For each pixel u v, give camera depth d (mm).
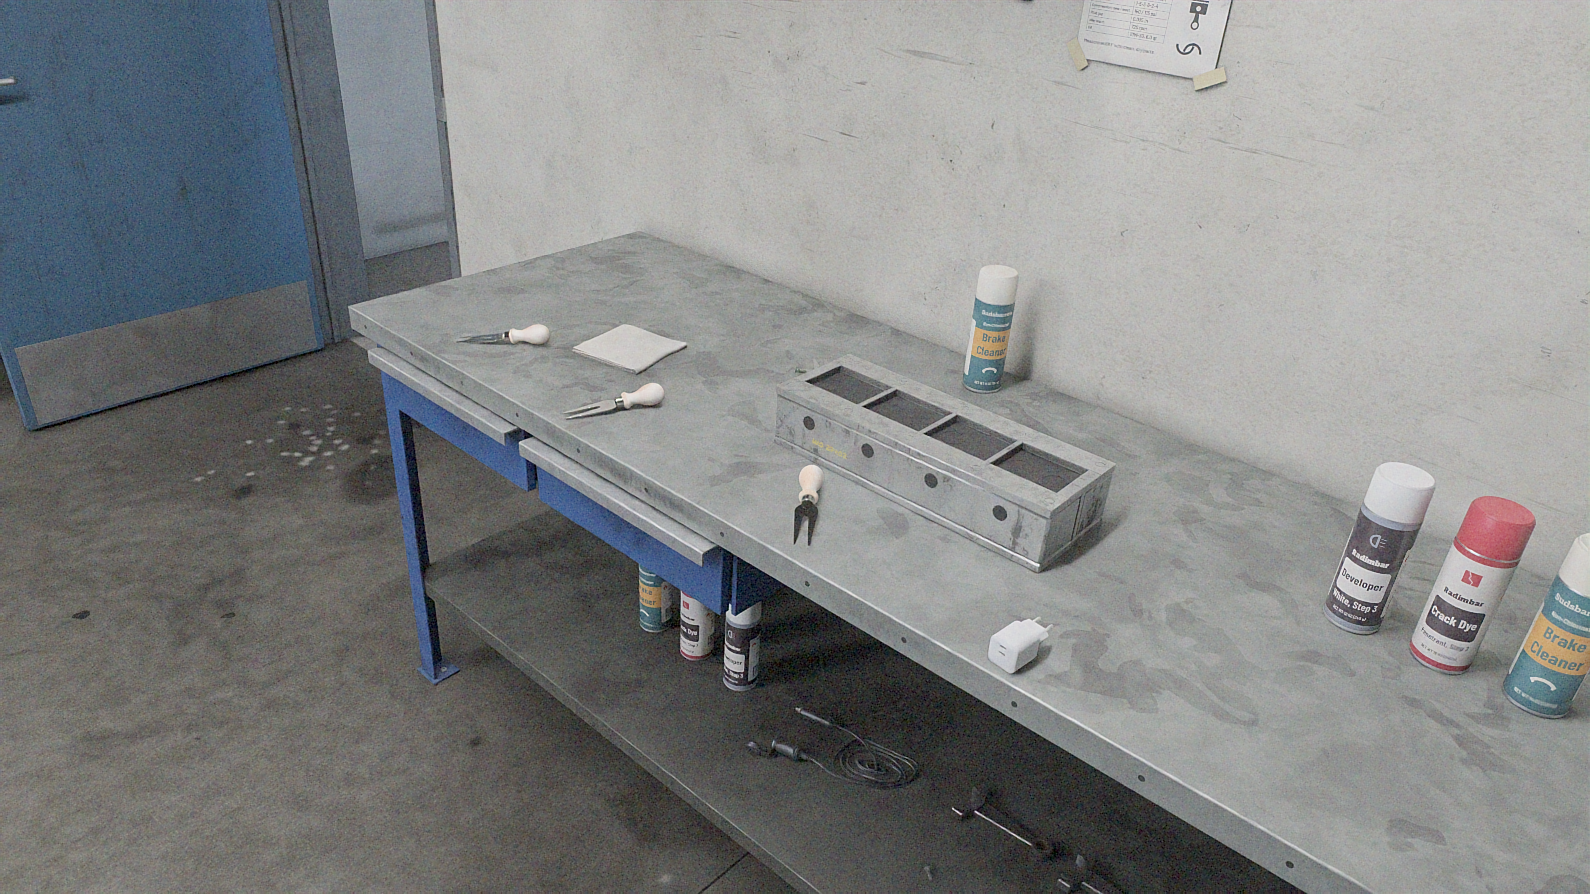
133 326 3313
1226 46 1494
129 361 3342
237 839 2007
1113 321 1747
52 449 3146
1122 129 1631
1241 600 1353
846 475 1550
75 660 2393
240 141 3349
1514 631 1331
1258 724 1159
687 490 1500
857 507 1488
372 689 2369
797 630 2208
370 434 3331
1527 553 1453
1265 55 1464
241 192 3408
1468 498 1479
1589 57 1237
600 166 2483
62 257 3103
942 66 1801
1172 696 1189
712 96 2175
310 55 3460
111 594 2596
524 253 2806
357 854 1994
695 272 2238
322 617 2569
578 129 2492
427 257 4679
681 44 2184
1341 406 1552
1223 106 1523
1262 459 1657
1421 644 1260
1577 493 1390
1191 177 1586
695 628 2067
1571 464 1384
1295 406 1596
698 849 2050
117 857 1958
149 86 3108
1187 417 1717
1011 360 1905
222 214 3389
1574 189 1287
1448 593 1218
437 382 1847
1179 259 1639
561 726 2307
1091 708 1165
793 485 1528
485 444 1833
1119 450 1676
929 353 1953
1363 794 1080
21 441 3174
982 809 1803
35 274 3068
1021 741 1971
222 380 3581
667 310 2053
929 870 1702
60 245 3088
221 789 2106
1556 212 1306
